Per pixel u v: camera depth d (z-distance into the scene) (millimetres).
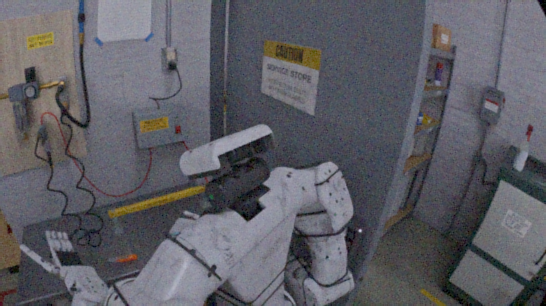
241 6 1065
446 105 2178
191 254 347
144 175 1263
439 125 2228
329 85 771
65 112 708
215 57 1227
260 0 951
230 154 408
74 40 854
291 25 846
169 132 1168
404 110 588
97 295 506
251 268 433
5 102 748
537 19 1262
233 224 413
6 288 1419
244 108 1208
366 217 746
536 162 1419
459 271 1599
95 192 1141
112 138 1106
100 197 1165
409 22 518
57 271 539
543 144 1425
